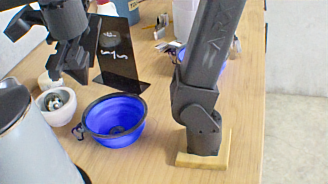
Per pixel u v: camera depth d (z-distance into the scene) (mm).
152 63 797
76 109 671
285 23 1753
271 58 1923
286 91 2036
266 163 1581
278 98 2015
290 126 1783
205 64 400
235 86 677
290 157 1586
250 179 468
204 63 399
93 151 559
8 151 307
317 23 1683
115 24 632
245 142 536
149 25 992
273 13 1739
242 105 621
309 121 1792
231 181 471
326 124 1746
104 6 834
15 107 320
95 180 501
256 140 537
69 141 587
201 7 377
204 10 361
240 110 609
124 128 589
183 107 428
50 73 356
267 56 1923
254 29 902
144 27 986
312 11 1650
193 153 505
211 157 497
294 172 1498
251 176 473
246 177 473
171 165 514
